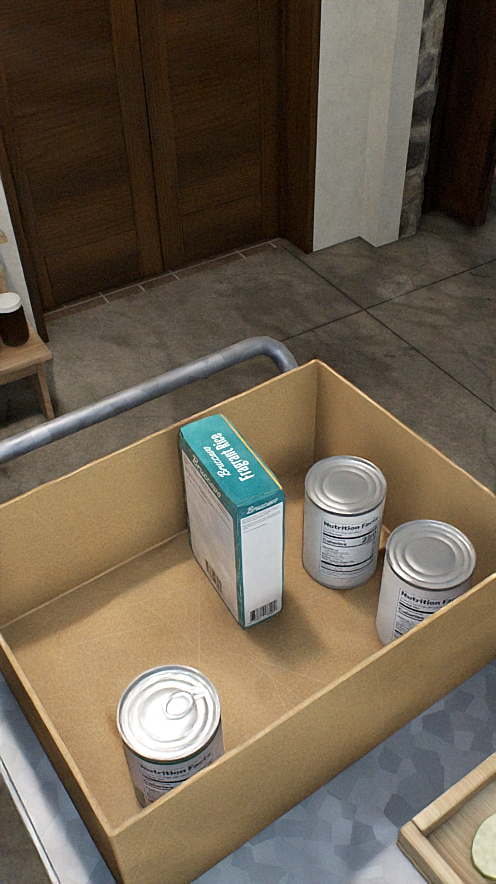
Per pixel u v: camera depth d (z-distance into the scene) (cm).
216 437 72.0
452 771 67.3
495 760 64.8
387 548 69.9
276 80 268.0
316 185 281.2
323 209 289.0
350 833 63.9
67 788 63.5
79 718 71.0
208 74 255.1
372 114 273.7
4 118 230.0
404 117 271.0
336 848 63.1
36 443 83.4
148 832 52.2
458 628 64.6
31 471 217.6
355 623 77.5
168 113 254.9
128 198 265.3
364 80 266.4
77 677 74.0
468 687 72.9
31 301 249.0
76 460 220.3
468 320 263.8
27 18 218.7
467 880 60.4
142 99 247.9
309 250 296.1
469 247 297.6
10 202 227.6
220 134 269.4
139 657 75.3
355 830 64.0
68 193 253.7
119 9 229.2
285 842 63.5
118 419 232.3
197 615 78.6
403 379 242.4
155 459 77.8
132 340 260.2
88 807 53.5
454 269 286.8
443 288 278.0
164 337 261.0
